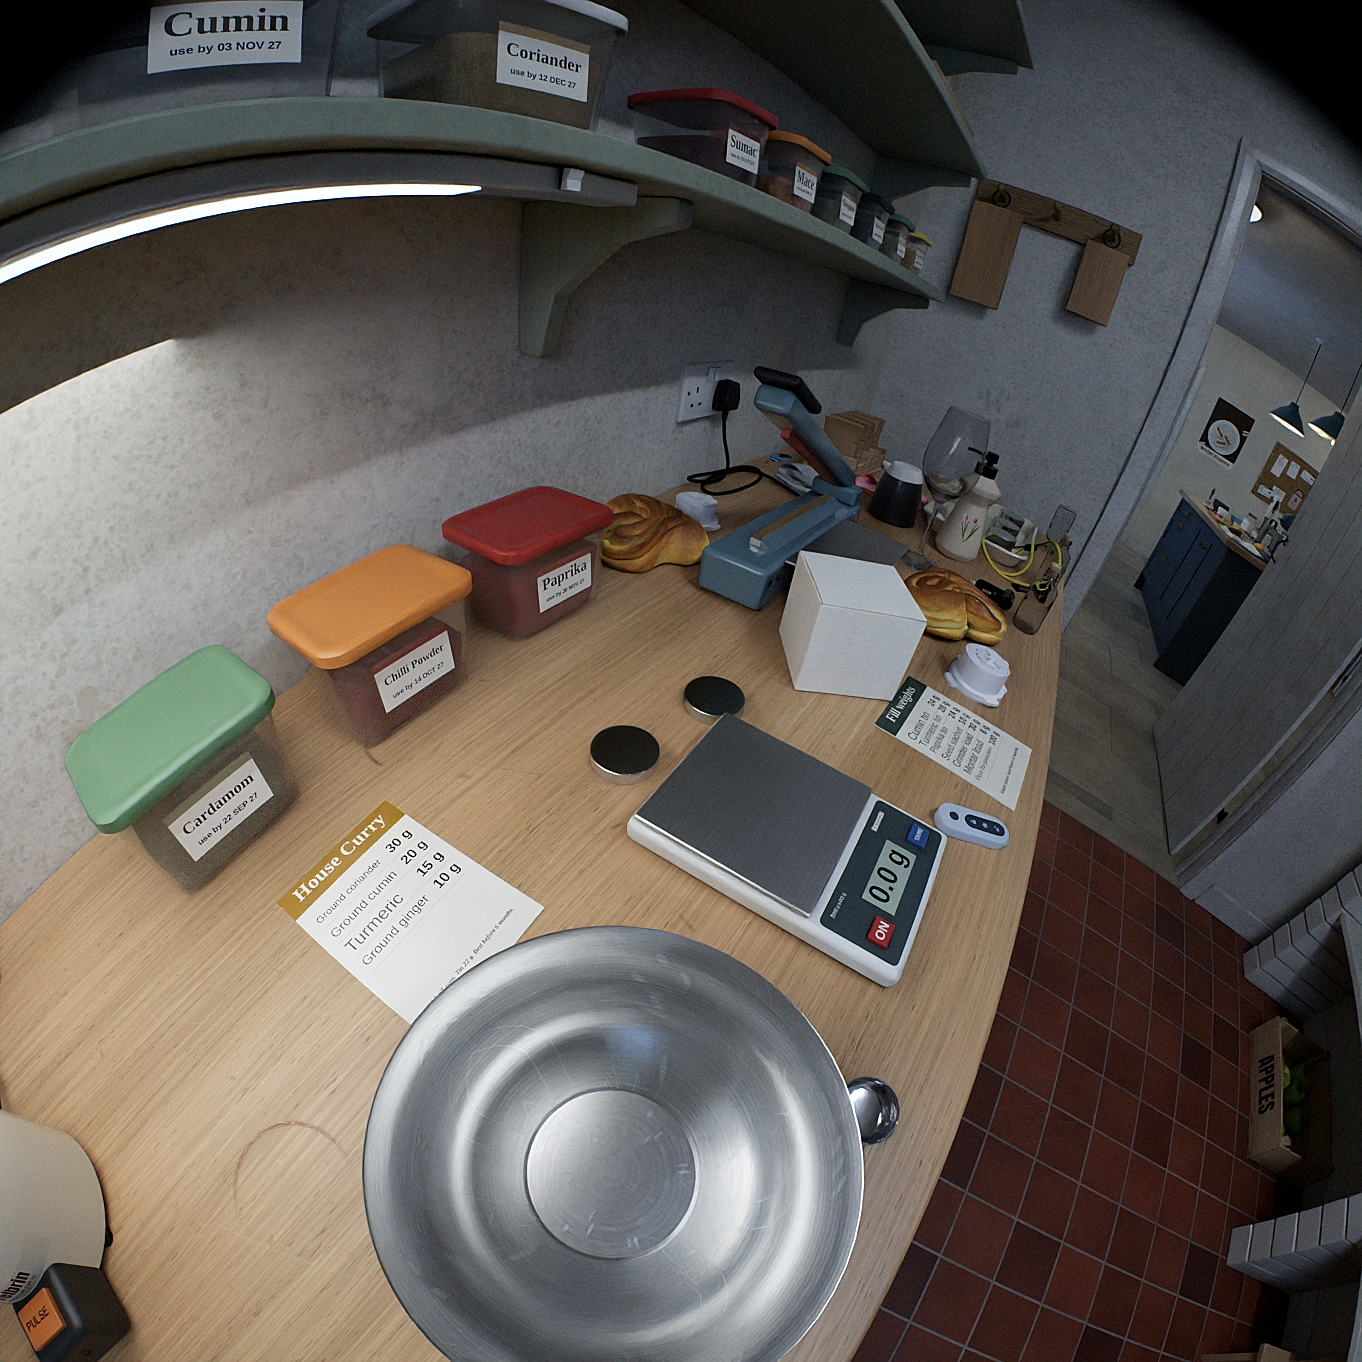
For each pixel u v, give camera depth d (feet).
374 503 1.400
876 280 2.461
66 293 0.434
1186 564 8.572
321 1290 0.632
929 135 1.557
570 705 1.523
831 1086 0.708
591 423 1.941
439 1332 0.463
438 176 0.528
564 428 1.846
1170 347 2.604
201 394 0.822
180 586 1.032
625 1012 0.916
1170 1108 3.615
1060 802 5.894
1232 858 4.577
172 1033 0.835
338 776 1.282
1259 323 6.240
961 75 1.901
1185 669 8.422
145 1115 0.725
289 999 0.933
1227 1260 2.632
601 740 1.399
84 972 0.853
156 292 0.591
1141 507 13.454
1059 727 6.861
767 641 1.828
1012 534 2.806
